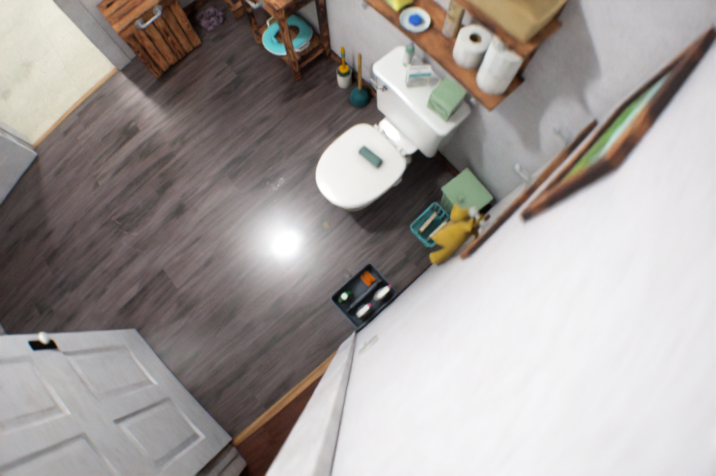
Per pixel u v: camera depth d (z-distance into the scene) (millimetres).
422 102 1751
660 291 164
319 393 833
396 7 1367
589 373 162
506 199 1817
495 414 202
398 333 845
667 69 587
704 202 187
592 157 613
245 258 2387
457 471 178
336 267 2378
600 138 714
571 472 117
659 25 787
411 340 638
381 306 2264
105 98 2619
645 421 108
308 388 2236
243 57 2668
